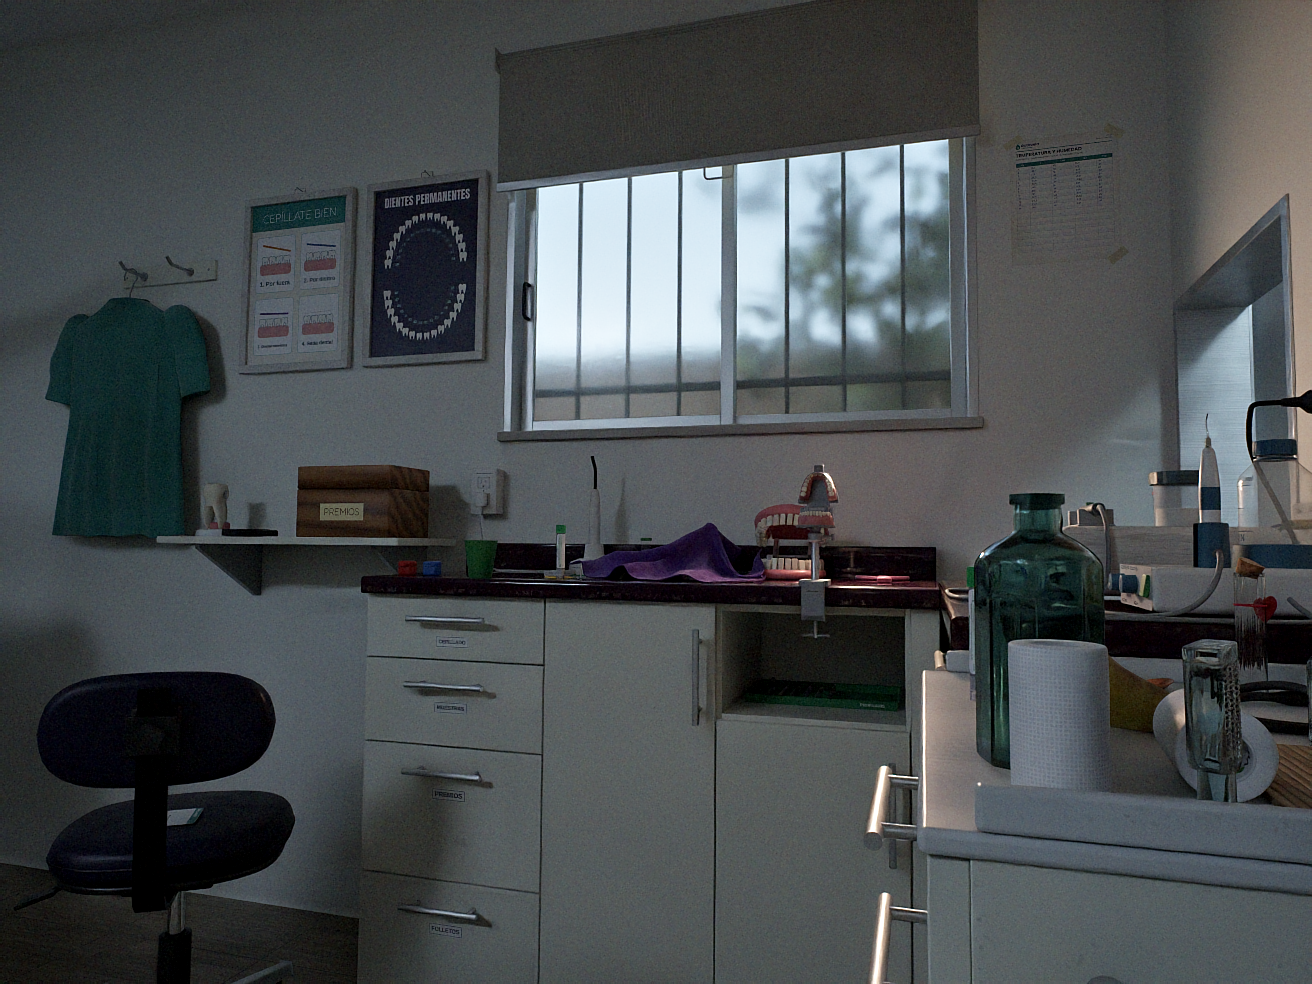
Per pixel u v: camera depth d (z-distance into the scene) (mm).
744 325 2150
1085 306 1851
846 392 2068
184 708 1386
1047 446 1856
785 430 2001
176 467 2438
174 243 2584
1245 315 1728
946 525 1906
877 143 1950
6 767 2649
